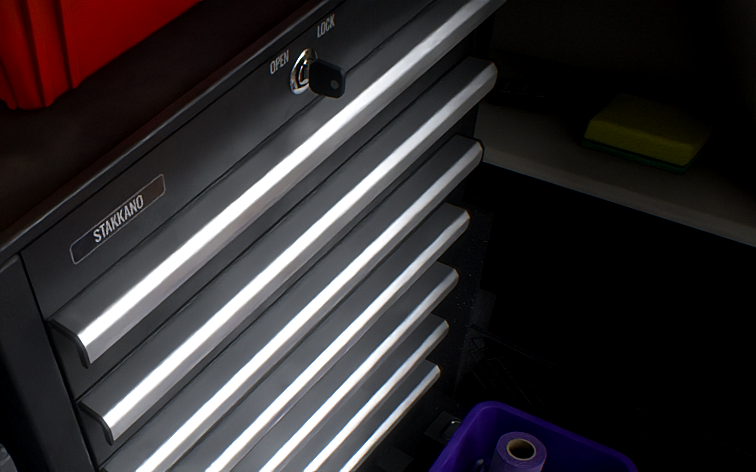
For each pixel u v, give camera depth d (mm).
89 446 607
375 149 679
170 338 589
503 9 1010
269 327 688
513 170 875
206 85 511
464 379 1165
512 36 999
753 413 934
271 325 689
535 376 1042
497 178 899
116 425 560
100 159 482
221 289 610
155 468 629
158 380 573
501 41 1007
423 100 709
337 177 666
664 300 836
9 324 481
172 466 711
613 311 890
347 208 650
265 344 676
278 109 570
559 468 972
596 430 1065
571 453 948
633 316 875
